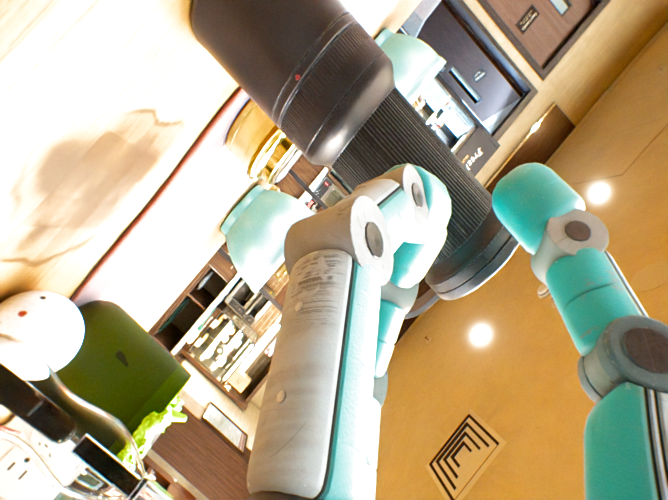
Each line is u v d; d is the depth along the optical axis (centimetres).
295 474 7.4
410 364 438.2
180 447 356.9
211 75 25.3
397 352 486.3
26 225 20.1
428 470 302.8
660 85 421.0
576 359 261.4
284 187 406.1
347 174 20.4
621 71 506.8
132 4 15.6
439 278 20.9
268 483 7.6
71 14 13.8
